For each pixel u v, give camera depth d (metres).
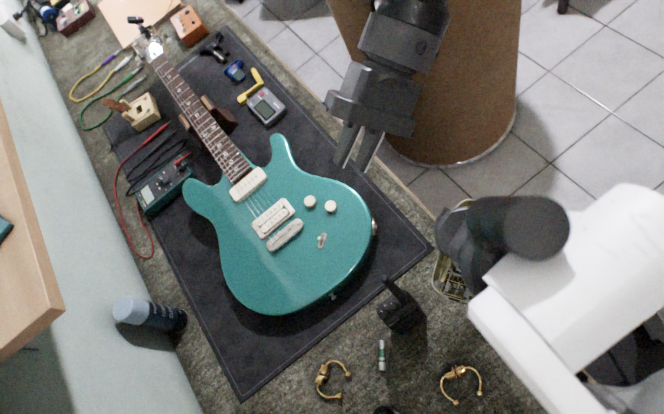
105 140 1.268
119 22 1.455
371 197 0.920
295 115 1.070
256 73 1.149
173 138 1.175
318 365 0.826
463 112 1.437
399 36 0.460
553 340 0.223
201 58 1.264
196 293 0.967
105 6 1.523
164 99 1.248
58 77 1.473
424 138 1.588
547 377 0.223
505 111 1.591
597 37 1.775
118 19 1.464
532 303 0.231
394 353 0.791
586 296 0.222
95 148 1.269
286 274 0.858
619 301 0.220
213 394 0.870
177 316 0.915
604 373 1.181
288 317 0.877
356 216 0.856
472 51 1.197
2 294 0.455
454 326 0.776
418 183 1.782
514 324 0.230
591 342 0.224
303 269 0.852
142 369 0.801
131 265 1.040
